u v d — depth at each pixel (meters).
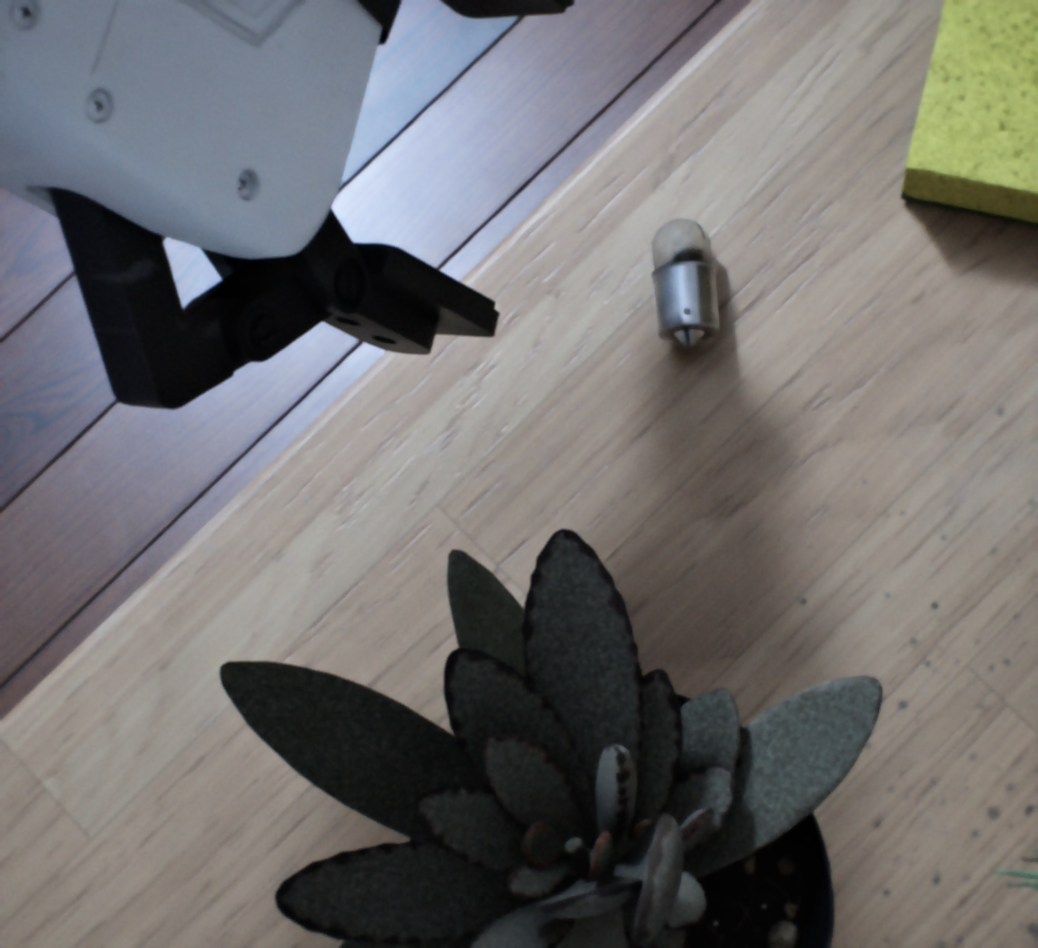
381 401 0.548
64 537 1.341
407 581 0.537
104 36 0.350
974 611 0.522
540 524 0.537
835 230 0.546
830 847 0.513
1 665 1.327
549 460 0.540
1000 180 0.519
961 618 0.522
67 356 1.366
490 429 0.543
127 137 0.357
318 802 0.527
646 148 0.556
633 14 1.381
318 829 0.526
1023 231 0.542
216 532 0.544
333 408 0.549
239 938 0.522
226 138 0.373
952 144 0.523
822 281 0.544
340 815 0.526
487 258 0.554
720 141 0.554
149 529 1.337
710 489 0.535
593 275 0.550
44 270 1.380
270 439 1.342
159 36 0.358
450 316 0.447
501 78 1.380
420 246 1.360
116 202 0.374
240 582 0.541
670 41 1.375
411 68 1.387
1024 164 0.520
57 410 1.359
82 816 0.532
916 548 0.527
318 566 0.540
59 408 1.359
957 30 0.530
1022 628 0.520
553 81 1.376
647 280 0.548
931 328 0.538
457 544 0.538
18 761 0.536
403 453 0.544
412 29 1.393
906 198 0.543
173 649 0.539
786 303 0.543
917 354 0.537
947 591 0.524
